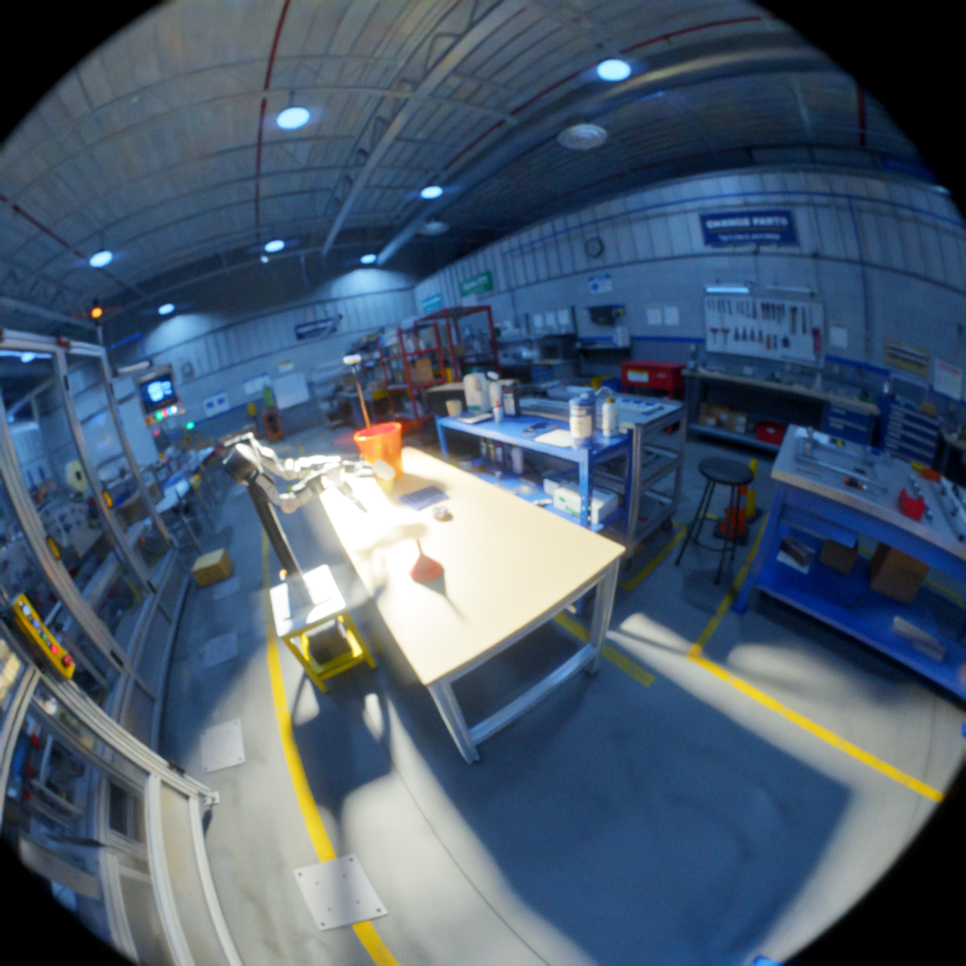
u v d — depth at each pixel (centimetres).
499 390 195.2
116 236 252.2
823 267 138.5
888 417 113.1
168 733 99.0
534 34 104.8
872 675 49.6
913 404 88.4
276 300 712.4
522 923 35.5
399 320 918.2
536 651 143.9
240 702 126.7
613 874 45.2
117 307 454.0
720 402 336.1
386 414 533.6
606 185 557.1
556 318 520.1
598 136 210.9
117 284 400.5
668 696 102.7
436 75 157.8
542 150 424.0
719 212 211.4
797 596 97.0
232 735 106.9
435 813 79.5
